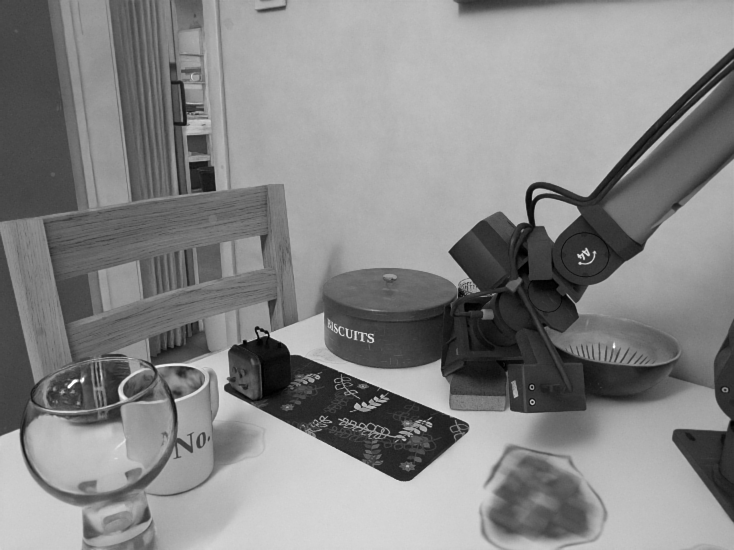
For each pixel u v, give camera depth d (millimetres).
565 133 792
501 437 618
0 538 471
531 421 649
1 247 1749
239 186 1299
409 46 924
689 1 664
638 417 659
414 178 976
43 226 644
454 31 866
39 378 670
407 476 547
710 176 467
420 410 663
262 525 488
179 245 810
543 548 465
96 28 1862
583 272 534
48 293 655
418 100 936
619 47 723
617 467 569
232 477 549
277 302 941
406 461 569
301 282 1232
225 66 1237
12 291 1797
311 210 1161
